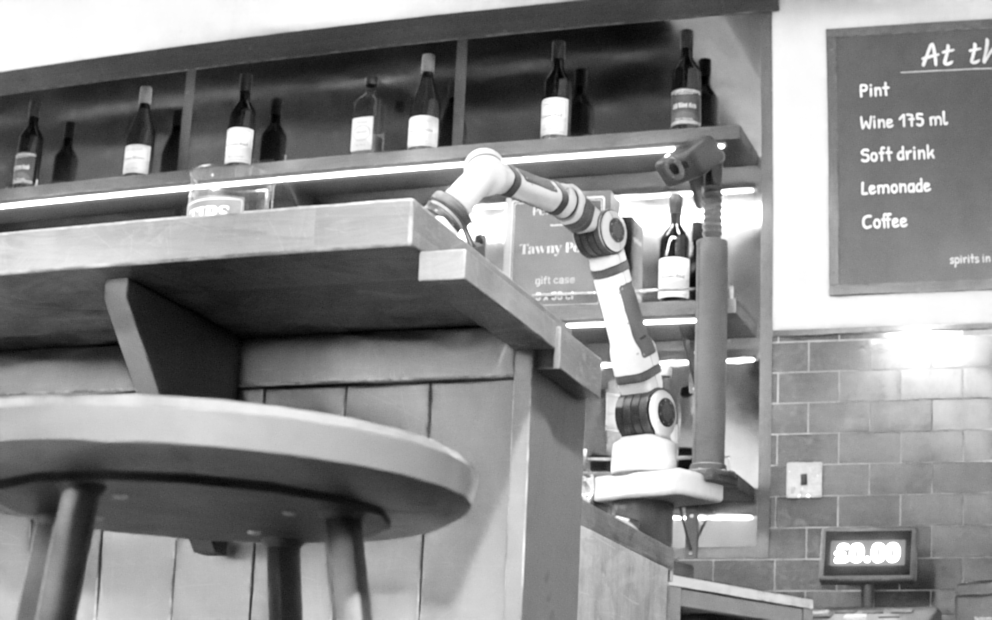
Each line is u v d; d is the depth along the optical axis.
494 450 1.899
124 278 1.789
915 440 4.251
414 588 1.900
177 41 5.223
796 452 4.349
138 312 1.804
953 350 4.260
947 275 4.296
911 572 3.968
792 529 4.315
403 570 1.909
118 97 5.253
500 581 1.868
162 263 1.734
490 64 4.843
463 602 1.878
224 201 1.974
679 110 4.481
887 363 4.312
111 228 1.758
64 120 5.307
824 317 4.391
